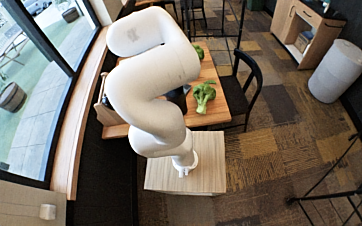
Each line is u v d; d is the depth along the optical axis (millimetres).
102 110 783
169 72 243
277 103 1717
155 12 261
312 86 1656
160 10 263
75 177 649
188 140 486
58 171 646
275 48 2230
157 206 1324
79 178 710
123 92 233
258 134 1561
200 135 814
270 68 2011
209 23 2775
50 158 658
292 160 1370
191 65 248
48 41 691
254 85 1886
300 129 1517
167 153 492
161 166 755
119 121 904
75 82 958
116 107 240
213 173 709
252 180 1342
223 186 673
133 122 252
